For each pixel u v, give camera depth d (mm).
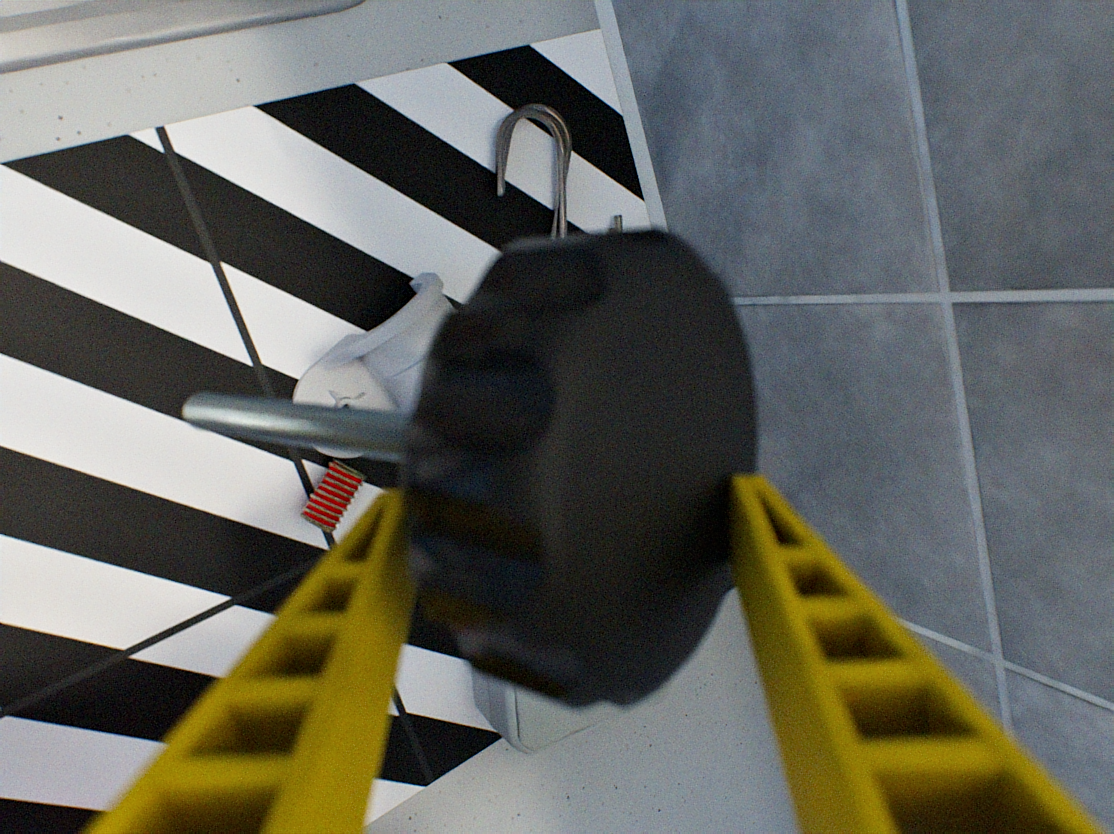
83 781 284
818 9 262
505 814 375
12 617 267
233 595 302
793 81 282
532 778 381
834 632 79
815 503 363
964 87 231
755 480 101
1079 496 251
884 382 300
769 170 308
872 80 255
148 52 268
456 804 362
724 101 314
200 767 65
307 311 303
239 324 292
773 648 82
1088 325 228
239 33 281
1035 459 259
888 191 266
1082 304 227
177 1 268
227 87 281
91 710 282
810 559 86
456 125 324
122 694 287
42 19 251
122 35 261
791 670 75
